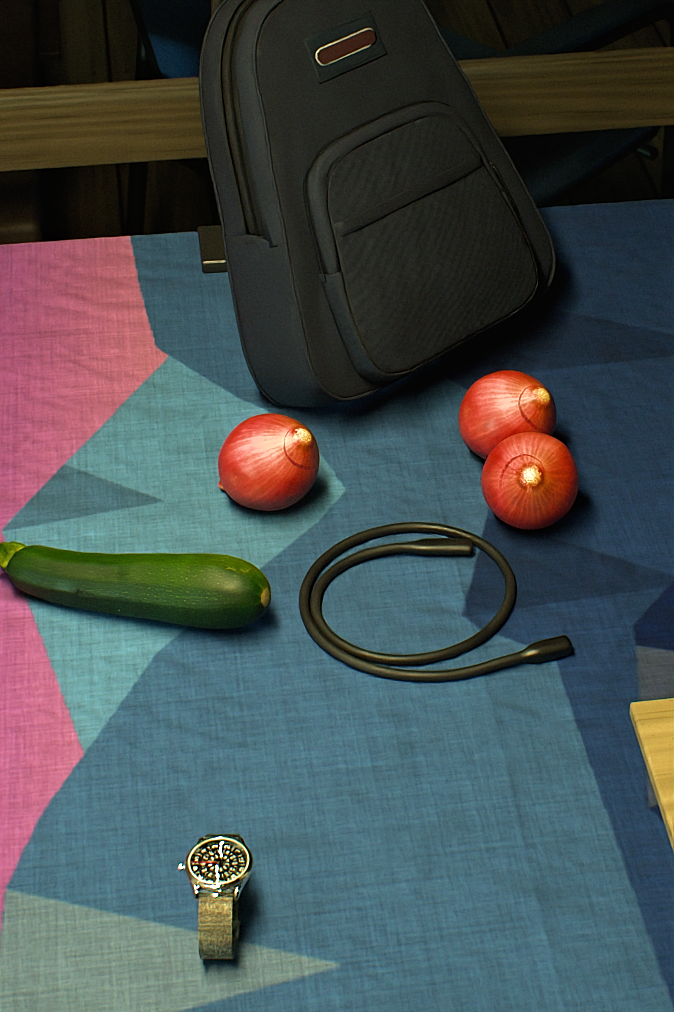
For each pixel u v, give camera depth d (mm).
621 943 1279
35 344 1776
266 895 1305
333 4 1659
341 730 1419
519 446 1554
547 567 1556
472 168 1709
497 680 1460
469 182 1707
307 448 1561
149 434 1678
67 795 1369
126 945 1272
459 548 1557
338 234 1629
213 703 1438
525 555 1567
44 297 1833
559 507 1554
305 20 1641
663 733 1405
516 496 1541
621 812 1364
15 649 1478
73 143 2302
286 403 1690
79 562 1494
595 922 1291
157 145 2319
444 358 1768
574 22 2666
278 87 1623
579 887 1313
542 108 2372
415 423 1695
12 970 1256
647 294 1850
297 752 1402
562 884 1315
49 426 1685
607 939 1281
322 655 1477
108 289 1844
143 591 1475
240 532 1583
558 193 2812
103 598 1484
